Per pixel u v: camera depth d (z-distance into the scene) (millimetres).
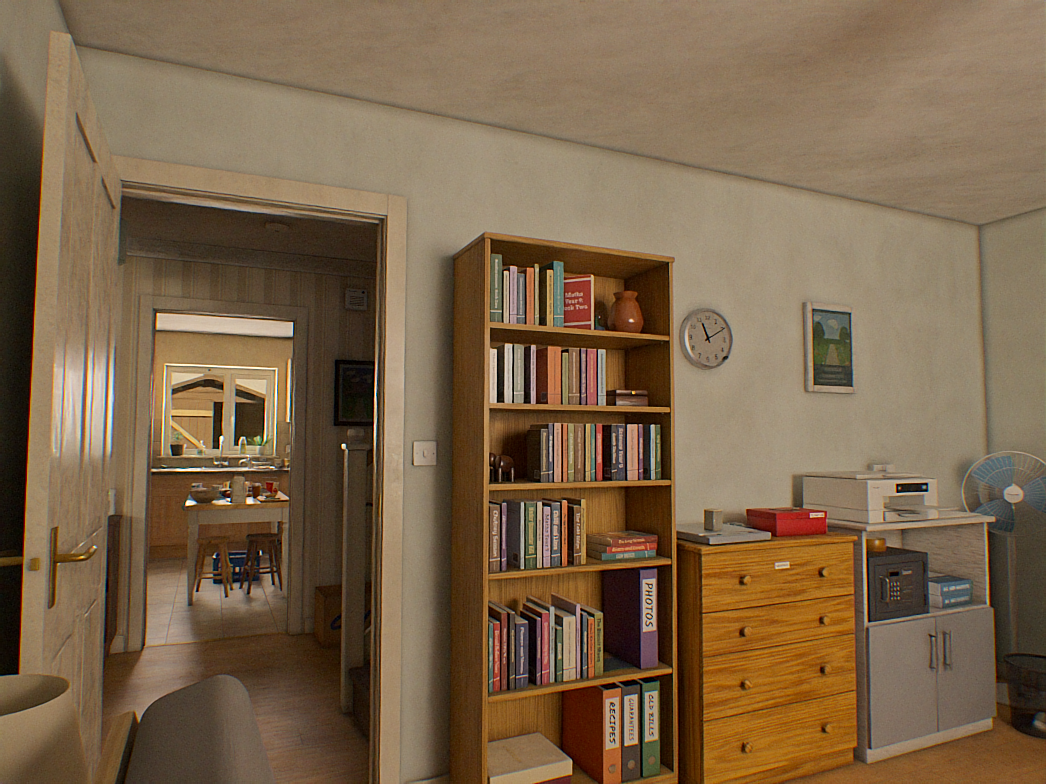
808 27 1979
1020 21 1935
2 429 1501
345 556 3188
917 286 3569
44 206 1284
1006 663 3063
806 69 2206
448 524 2470
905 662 2732
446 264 2522
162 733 766
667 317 2520
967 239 3761
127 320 4116
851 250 3384
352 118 2410
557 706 2571
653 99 2411
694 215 2999
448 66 2202
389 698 2336
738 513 3007
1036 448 3504
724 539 2453
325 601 4135
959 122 2563
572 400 2369
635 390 2521
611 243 2817
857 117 2533
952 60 2142
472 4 1884
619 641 2537
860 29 1986
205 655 3959
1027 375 3553
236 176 2229
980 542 3021
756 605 2478
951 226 3711
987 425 3733
